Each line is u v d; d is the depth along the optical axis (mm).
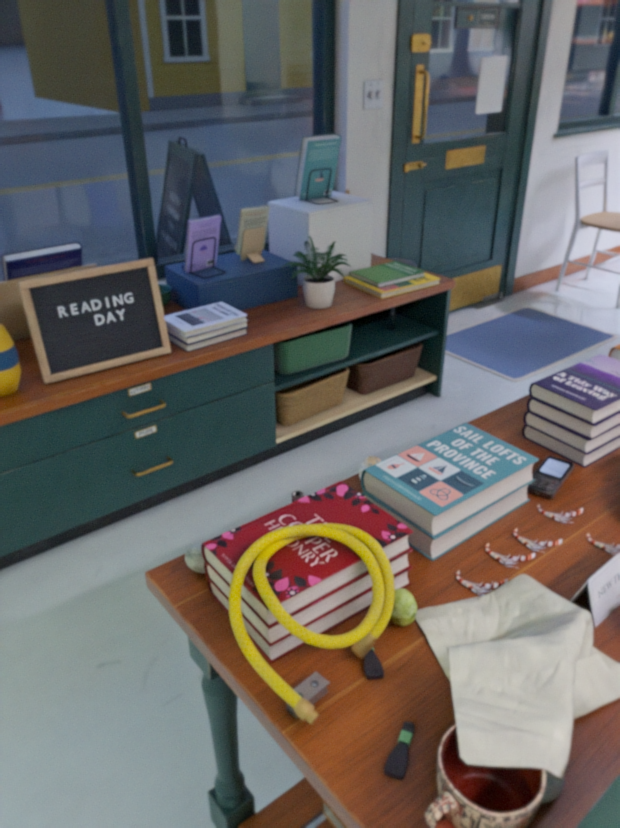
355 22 2928
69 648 1888
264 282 2597
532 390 1312
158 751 1616
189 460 2390
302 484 2559
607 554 1059
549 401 1288
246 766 1582
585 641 856
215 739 1172
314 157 2714
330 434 2873
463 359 3501
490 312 4089
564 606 907
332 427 2866
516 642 778
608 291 4399
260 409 2503
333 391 2802
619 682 849
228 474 2605
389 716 812
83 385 2048
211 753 1611
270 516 990
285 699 794
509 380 3301
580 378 1317
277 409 2697
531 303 4218
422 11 3123
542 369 3392
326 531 917
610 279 4607
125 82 2527
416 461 1131
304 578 878
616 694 827
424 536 1048
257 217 2598
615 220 4135
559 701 723
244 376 2399
